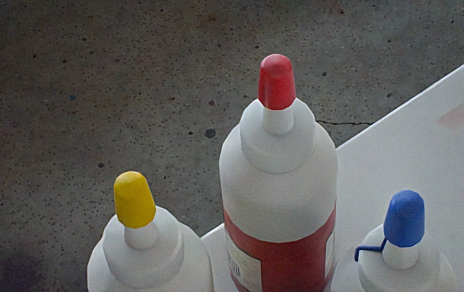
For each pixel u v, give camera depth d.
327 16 1.861
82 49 1.846
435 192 0.656
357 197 0.656
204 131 1.762
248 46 1.838
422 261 0.486
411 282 0.483
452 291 0.506
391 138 0.674
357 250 0.493
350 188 0.659
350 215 0.650
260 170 0.531
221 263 0.638
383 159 0.667
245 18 1.865
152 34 1.856
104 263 0.512
